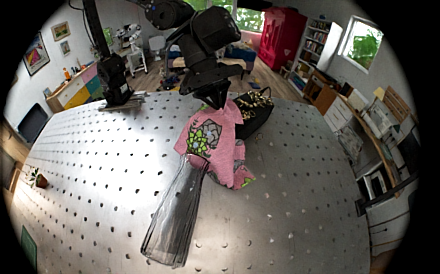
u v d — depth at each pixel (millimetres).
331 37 1068
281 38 2247
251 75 2699
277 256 198
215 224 242
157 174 299
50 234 147
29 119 582
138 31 1803
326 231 214
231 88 2230
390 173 442
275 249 208
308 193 277
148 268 179
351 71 1086
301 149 358
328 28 994
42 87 689
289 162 329
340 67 1301
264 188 287
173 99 473
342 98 1077
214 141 268
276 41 2509
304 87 2245
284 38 2226
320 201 262
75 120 424
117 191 265
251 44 3380
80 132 376
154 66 3016
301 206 259
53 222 173
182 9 136
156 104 456
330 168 320
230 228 237
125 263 176
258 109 326
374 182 696
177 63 2143
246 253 207
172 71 2661
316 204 258
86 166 295
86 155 317
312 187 286
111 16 1455
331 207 249
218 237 227
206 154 270
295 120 438
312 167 321
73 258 141
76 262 138
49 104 893
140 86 2301
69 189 245
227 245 218
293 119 440
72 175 272
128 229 220
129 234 220
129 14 2017
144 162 315
